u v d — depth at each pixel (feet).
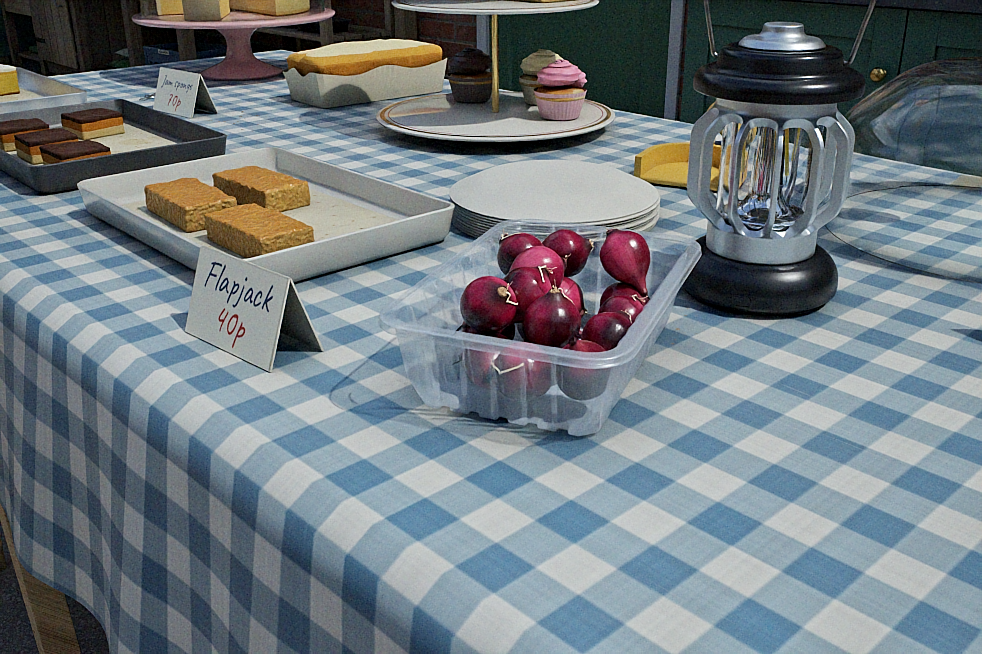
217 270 1.874
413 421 1.599
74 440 2.000
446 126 3.416
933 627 1.140
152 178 2.769
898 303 2.057
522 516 1.350
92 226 2.577
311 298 2.099
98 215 2.578
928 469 1.457
